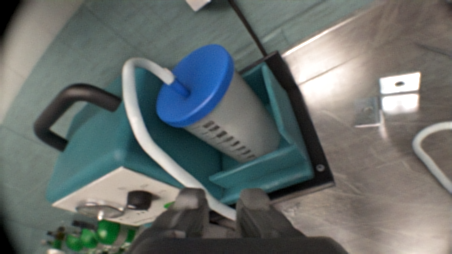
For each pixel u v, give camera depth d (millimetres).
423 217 223
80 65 343
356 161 294
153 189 264
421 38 315
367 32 330
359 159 293
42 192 722
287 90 406
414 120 274
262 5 302
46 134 282
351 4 309
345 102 343
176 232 94
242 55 368
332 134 332
